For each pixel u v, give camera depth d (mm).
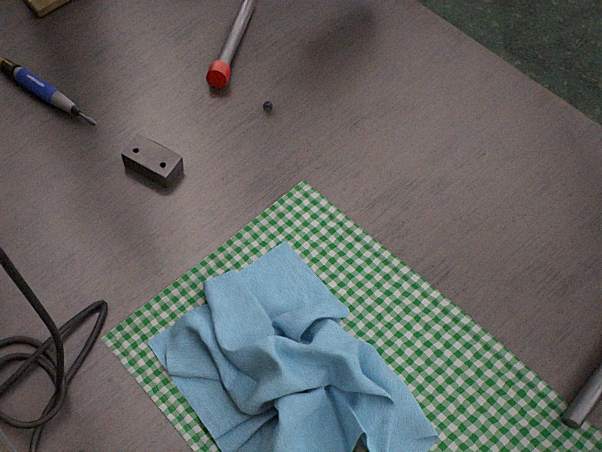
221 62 628
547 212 566
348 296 551
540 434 494
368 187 591
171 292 567
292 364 498
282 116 629
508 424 500
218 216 593
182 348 541
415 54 644
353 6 675
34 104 661
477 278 548
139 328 556
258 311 538
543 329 527
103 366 547
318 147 612
